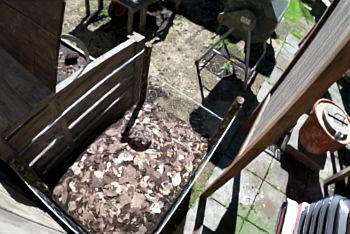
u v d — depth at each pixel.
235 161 1.215
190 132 1.454
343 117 1.731
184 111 2.227
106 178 1.112
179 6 3.348
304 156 2.006
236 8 1.973
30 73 0.959
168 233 1.578
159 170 1.211
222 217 1.711
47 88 0.932
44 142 1.086
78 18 2.777
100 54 2.453
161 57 2.596
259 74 2.766
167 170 1.228
